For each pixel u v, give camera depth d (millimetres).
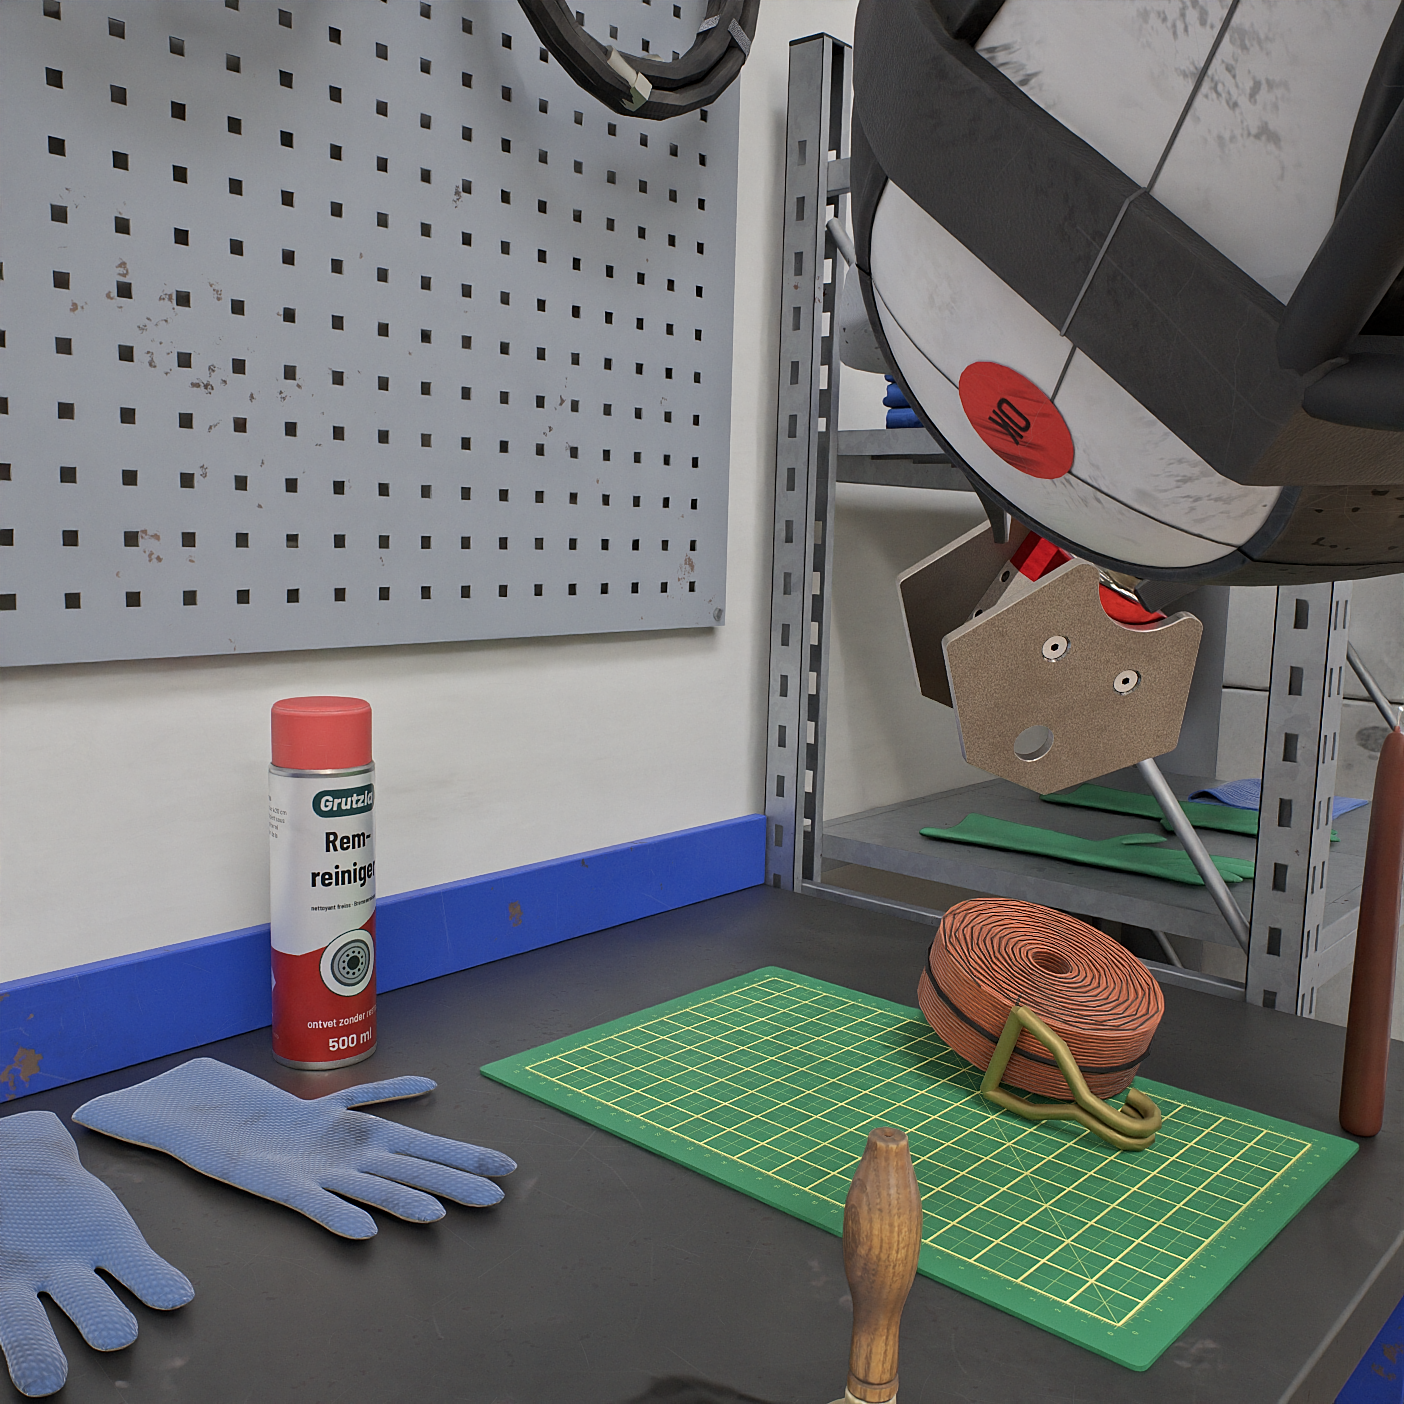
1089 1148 781
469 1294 622
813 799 1364
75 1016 835
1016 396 162
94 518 831
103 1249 633
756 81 1273
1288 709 1010
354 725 854
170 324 855
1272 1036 974
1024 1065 827
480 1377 562
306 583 948
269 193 896
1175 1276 648
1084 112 133
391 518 996
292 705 847
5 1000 802
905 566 1554
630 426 1172
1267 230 128
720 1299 623
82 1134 771
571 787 1187
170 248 850
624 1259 655
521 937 1111
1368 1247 685
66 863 857
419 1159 727
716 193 1224
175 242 868
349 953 867
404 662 1038
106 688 864
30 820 837
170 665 895
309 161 916
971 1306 623
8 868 830
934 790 1655
